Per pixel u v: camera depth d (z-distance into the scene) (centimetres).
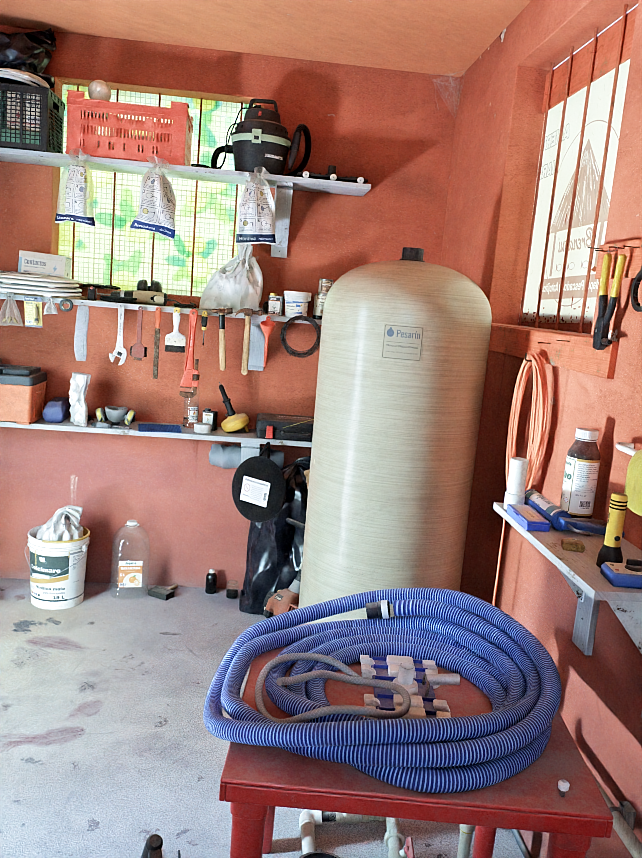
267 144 366.4
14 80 364.1
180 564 430.7
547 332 249.4
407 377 252.4
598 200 248.3
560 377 240.9
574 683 216.3
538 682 180.4
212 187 411.4
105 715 298.0
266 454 409.3
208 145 407.5
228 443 420.8
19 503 417.2
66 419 402.0
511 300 321.7
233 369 413.9
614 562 166.6
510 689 181.4
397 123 398.4
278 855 231.2
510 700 175.3
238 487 396.1
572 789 157.9
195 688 323.8
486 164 338.3
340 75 392.0
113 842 230.9
